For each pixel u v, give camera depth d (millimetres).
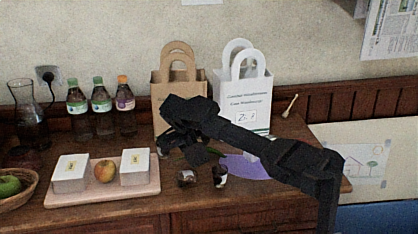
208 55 1495
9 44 1368
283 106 1581
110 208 1117
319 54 1569
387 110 1730
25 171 1191
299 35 1516
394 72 1664
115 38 1409
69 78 1331
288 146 723
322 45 1552
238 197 1154
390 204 1877
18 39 1364
